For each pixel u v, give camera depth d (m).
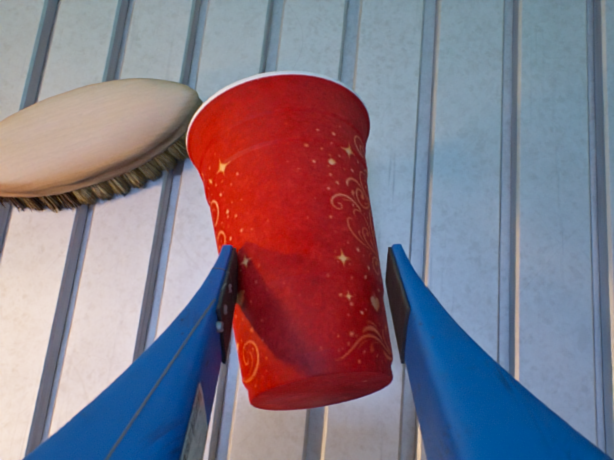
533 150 0.299
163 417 0.106
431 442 0.117
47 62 0.330
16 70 0.329
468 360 0.120
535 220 0.290
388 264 0.172
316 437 0.281
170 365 0.119
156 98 0.272
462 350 0.123
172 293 0.291
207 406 0.129
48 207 0.302
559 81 0.308
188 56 0.330
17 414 0.281
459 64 0.314
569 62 0.310
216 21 0.330
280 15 0.342
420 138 0.317
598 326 0.287
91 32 0.333
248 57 0.323
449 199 0.295
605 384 0.276
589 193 0.292
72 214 0.305
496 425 0.102
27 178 0.269
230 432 0.274
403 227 0.293
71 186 0.280
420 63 0.316
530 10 0.320
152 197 0.305
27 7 0.340
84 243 0.313
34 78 0.334
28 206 0.299
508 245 0.299
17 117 0.276
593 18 0.329
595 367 0.272
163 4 0.335
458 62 0.314
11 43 0.334
